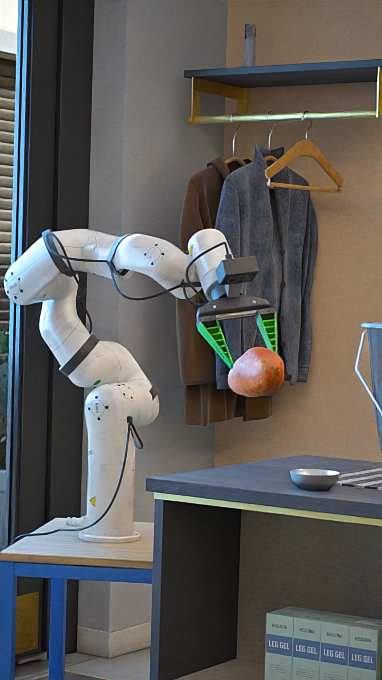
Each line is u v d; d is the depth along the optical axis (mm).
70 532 3314
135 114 4827
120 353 3315
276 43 5119
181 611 2847
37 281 3190
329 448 5037
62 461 4807
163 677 2810
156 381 4985
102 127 4824
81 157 4813
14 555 3046
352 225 4978
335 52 5001
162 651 2804
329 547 2894
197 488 2729
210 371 4761
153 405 3285
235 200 4630
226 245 2927
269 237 4777
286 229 4863
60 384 4782
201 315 2939
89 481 3232
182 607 2850
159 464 5020
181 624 2849
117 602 4870
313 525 2911
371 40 4931
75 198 4799
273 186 4835
